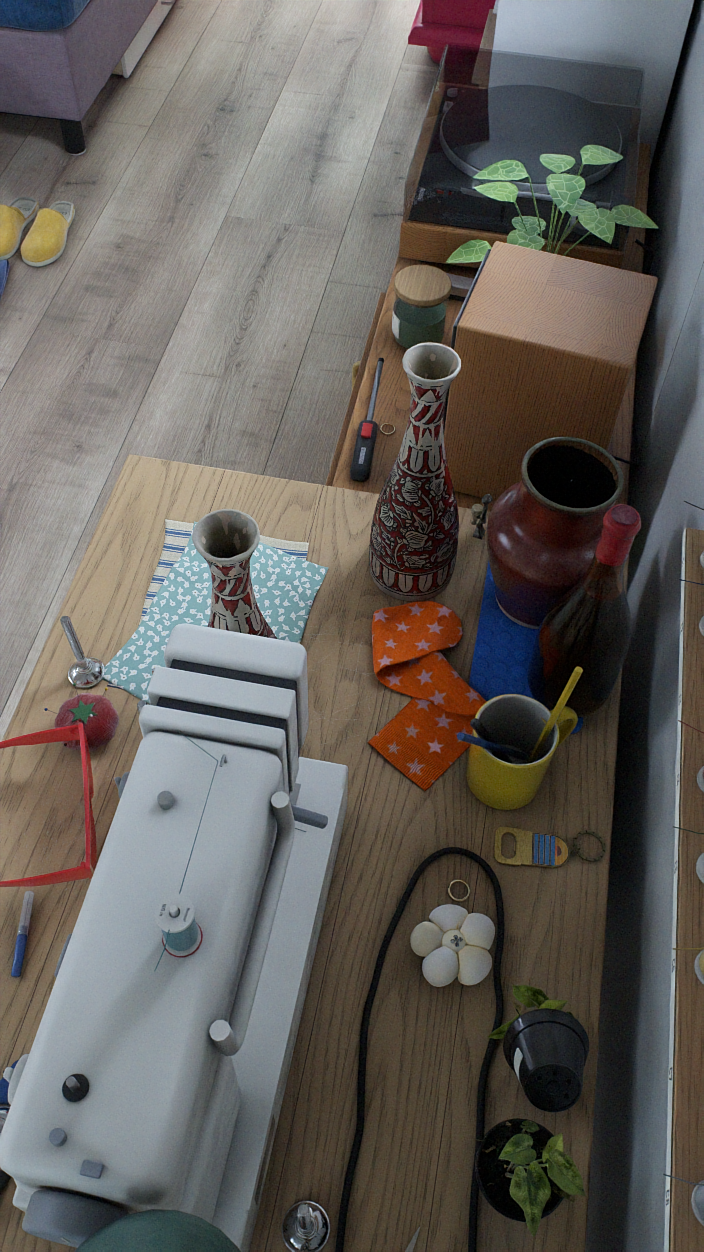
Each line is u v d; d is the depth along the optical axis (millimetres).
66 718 1079
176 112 3175
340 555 1256
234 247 2809
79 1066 653
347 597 1221
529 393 1263
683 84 1854
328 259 2789
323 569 1242
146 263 2761
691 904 634
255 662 820
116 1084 647
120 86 3251
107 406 2457
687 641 743
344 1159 887
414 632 1188
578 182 1329
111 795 1072
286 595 1218
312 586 1226
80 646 1110
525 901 1018
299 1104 910
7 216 2755
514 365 1239
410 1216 864
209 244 2813
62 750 1099
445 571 1196
